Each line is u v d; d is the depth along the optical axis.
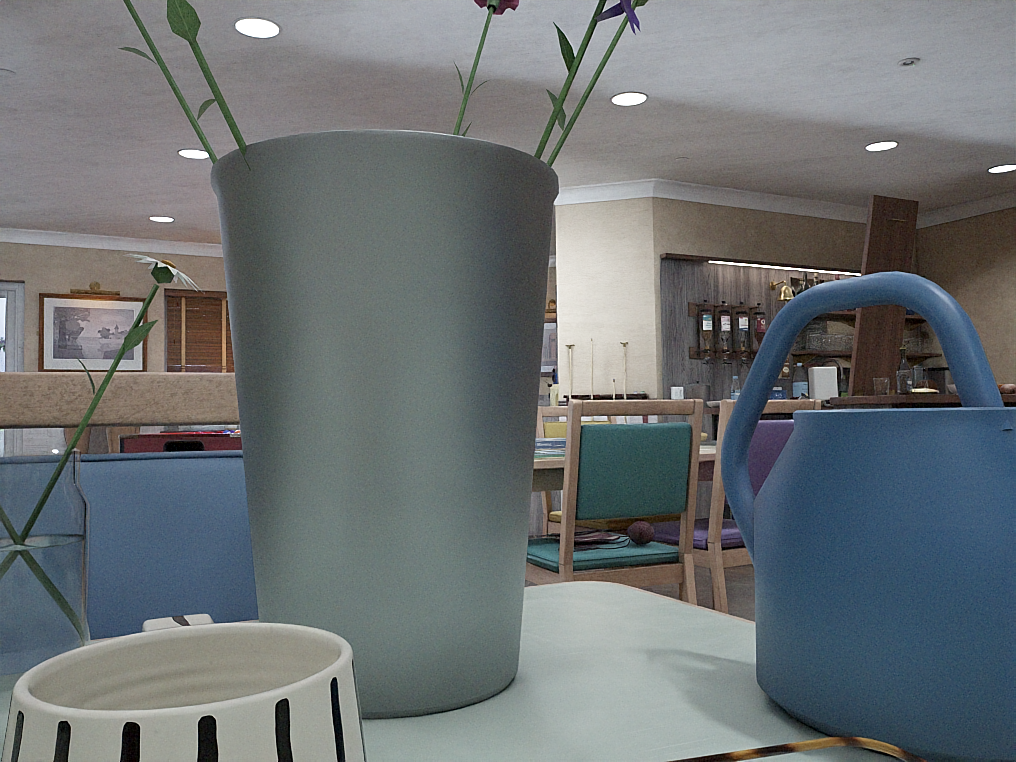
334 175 0.377
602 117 4.711
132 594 0.673
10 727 0.196
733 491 0.473
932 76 4.224
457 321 0.389
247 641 0.259
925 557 0.328
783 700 0.376
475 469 0.398
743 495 0.470
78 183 5.861
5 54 3.812
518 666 0.467
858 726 0.341
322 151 0.376
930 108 4.669
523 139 5.062
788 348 0.450
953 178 6.088
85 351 7.462
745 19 3.573
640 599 0.631
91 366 7.478
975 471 0.333
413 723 0.383
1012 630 0.318
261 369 0.399
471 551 0.399
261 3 3.372
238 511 0.719
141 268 7.711
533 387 0.434
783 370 6.444
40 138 4.931
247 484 0.425
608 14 0.408
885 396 4.176
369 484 0.382
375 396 0.380
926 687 0.326
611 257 6.109
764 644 0.394
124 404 0.719
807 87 4.332
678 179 5.979
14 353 7.359
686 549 2.610
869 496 0.346
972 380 0.353
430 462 0.387
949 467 0.336
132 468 0.702
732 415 0.475
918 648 0.328
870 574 0.340
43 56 3.836
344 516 0.384
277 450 0.396
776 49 3.873
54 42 3.697
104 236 7.495
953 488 0.332
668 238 6.088
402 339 0.381
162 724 0.183
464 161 0.387
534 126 4.838
